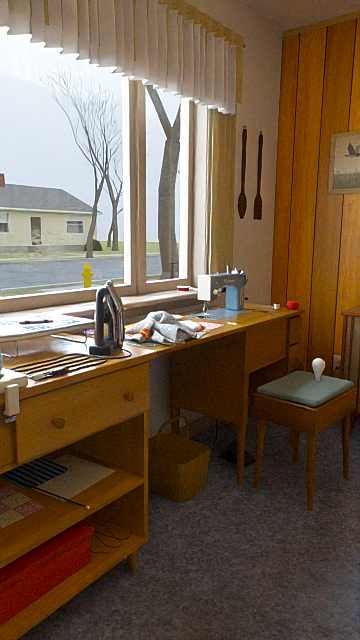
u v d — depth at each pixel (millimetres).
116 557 1610
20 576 1362
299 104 3194
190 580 1695
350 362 2752
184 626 1503
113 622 1516
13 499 1531
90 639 1455
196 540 1910
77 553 1535
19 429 1224
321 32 3058
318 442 2808
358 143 2999
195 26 2359
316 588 1667
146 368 1585
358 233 3072
